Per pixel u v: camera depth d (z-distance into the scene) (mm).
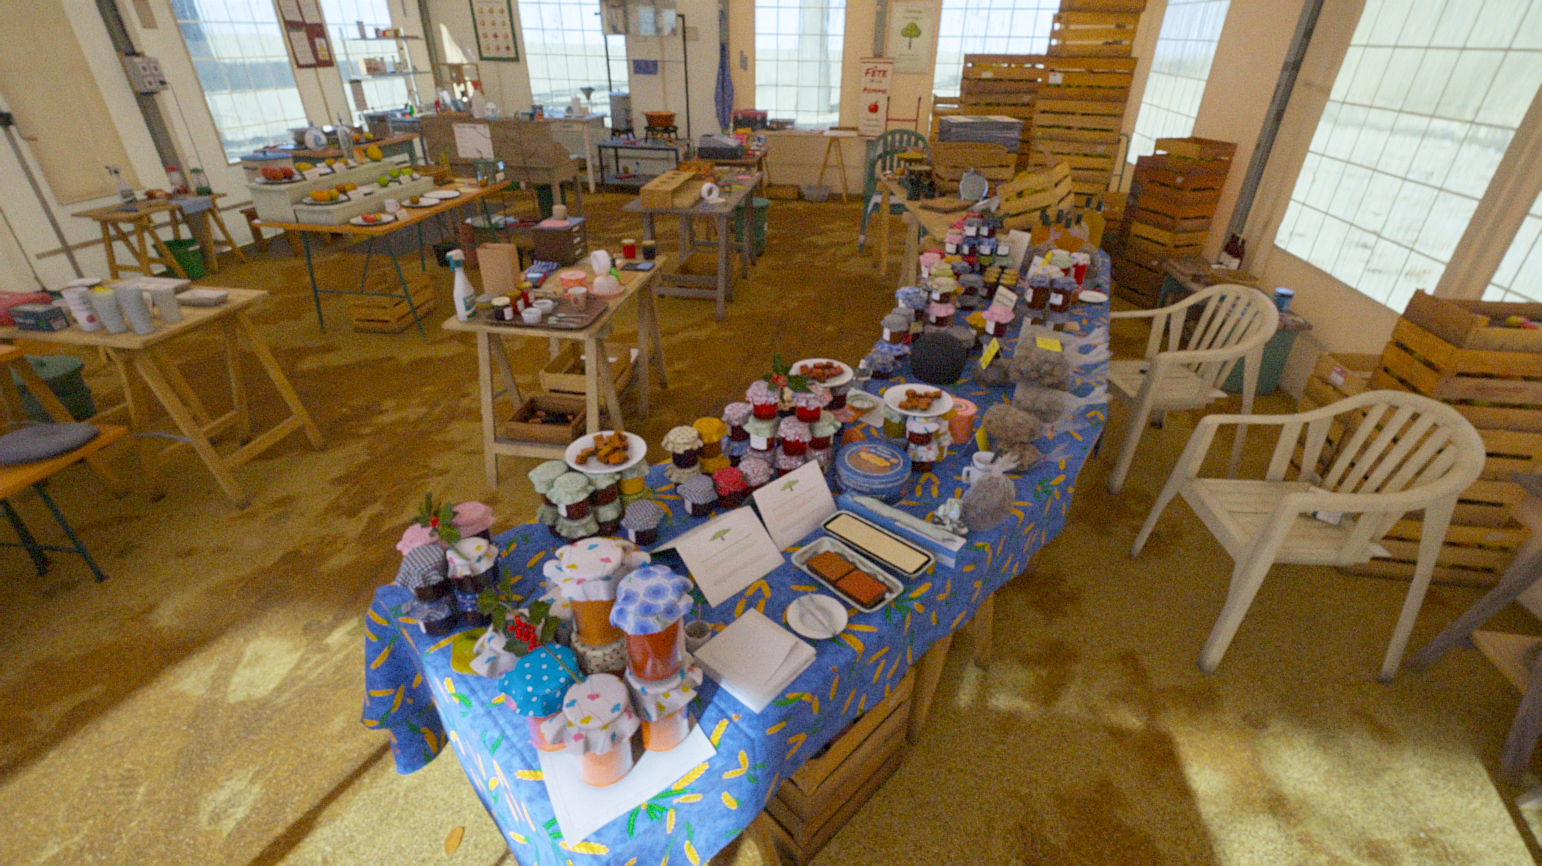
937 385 2379
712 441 1753
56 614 2476
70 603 2522
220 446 3440
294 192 4089
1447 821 1899
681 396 3969
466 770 1437
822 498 1713
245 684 2221
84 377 4066
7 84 4705
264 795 1908
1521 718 1953
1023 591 2623
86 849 1791
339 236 6774
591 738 1030
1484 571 2675
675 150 8278
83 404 3251
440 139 5804
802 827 1666
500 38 8651
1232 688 2255
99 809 1878
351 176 4508
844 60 8225
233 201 6339
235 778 1951
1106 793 1938
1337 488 2787
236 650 2339
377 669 1560
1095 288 3228
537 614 1128
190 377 4088
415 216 4333
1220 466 3401
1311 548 2191
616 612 1028
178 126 5818
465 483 3190
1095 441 2094
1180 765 2017
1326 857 1807
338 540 2831
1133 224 5313
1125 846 1816
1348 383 2791
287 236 6522
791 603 1467
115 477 3048
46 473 2412
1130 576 2705
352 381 4075
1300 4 4379
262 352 3180
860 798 1856
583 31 8495
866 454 1817
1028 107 5745
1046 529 1933
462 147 5807
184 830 1829
